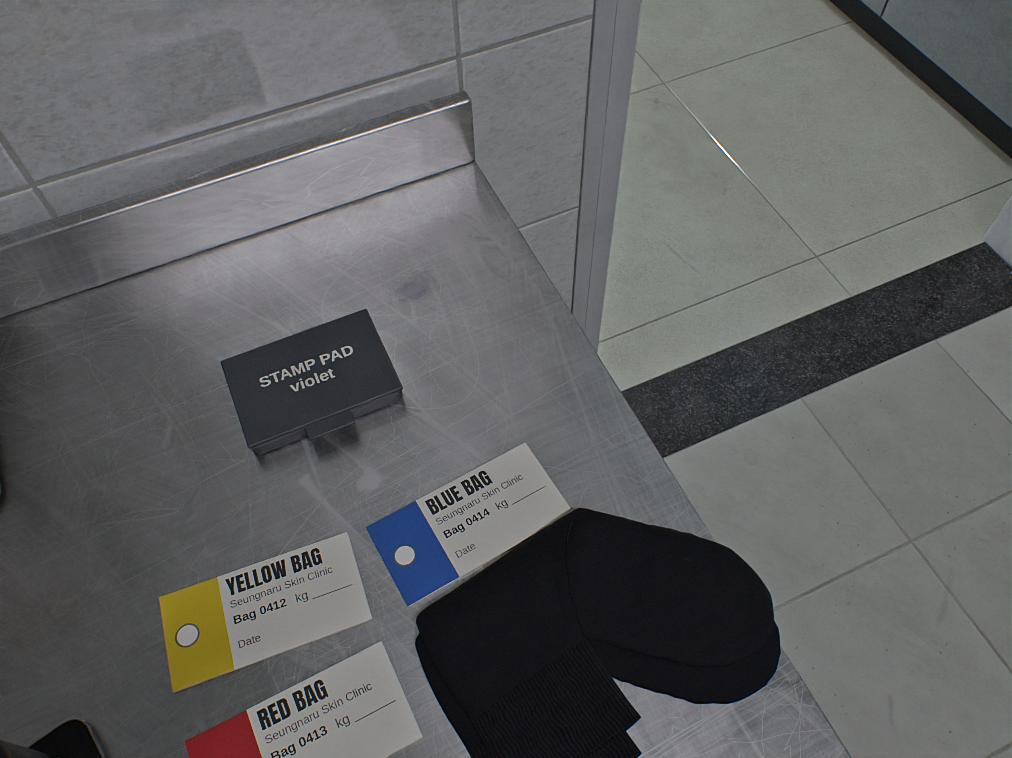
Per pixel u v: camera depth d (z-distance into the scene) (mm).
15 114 497
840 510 1364
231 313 579
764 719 427
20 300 574
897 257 1654
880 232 1692
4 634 460
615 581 463
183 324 575
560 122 693
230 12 504
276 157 576
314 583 470
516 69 631
